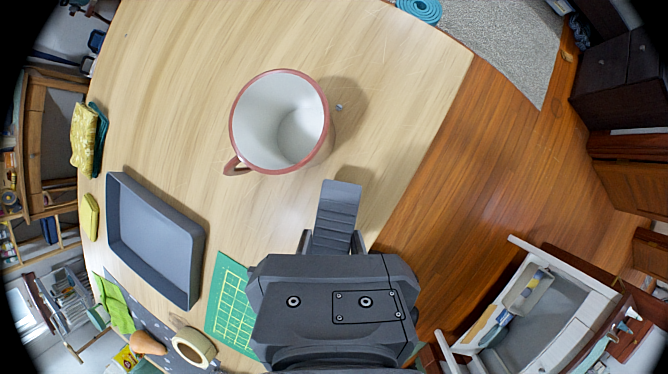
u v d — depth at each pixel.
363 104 0.203
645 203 0.541
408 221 0.995
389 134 0.210
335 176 0.223
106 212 0.217
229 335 0.294
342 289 0.101
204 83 0.200
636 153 0.454
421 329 1.168
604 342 0.292
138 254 0.266
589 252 0.999
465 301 1.106
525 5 0.627
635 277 1.067
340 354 0.063
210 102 0.206
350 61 0.192
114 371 0.893
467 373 0.974
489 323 0.944
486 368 0.900
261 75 0.116
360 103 0.203
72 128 0.176
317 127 0.206
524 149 0.870
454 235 1.003
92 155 0.202
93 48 0.447
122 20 0.161
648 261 0.767
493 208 0.959
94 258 0.295
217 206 0.237
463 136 0.882
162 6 0.163
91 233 0.254
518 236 0.990
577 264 0.682
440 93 0.195
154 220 0.245
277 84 0.134
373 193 0.226
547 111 0.800
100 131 0.209
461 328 1.167
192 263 0.228
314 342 0.065
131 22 0.165
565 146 0.836
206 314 0.285
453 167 0.922
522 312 0.869
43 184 0.534
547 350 0.453
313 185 0.226
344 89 0.200
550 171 0.884
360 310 0.088
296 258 0.119
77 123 0.179
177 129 0.215
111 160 0.228
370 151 0.215
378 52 0.188
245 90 0.120
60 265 0.782
